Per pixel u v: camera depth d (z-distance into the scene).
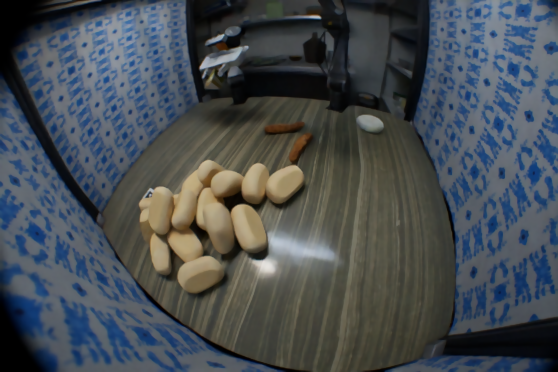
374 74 1.359
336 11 0.316
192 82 0.754
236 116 0.674
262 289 0.253
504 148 0.116
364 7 0.785
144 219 0.242
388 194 0.388
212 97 1.997
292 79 1.646
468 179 0.266
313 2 0.873
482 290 0.094
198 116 0.722
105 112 0.257
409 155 0.495
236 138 0.555
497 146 0.141
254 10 1.002
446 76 0.308
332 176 0.430
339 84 0.594
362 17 0.894
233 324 0.199
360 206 0.368
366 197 0.384
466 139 0.264
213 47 1.397
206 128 0.623
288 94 1.800
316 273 0.274
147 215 0.250
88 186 0.229
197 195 0.350
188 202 0.279
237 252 0.300
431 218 0.331
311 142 0.528
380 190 0.397
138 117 0.475
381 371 0.182
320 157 0.479
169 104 0.653
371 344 0.162
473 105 0.205
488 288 0.079
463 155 0.284
